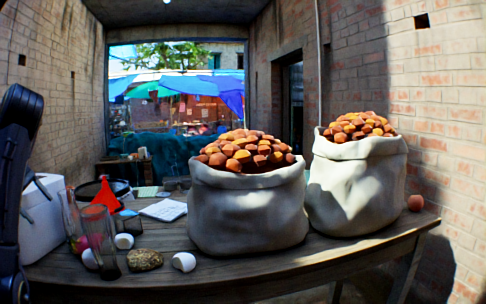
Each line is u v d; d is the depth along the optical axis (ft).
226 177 2.205
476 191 2.840
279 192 2.322
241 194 2.249
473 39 2.486
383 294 4.952
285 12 9.281
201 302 2.196
